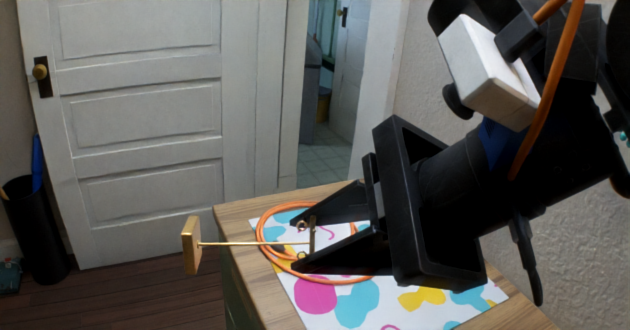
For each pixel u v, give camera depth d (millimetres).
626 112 121
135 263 1719
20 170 1430
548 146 156
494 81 113
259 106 1637
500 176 172
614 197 350
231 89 1515
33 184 1367
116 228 1598
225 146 1631
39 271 1461
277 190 1921
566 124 149
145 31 1267
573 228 405
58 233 1516
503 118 129
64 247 1580
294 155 1980
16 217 1307
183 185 1645
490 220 189
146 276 1654
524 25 118
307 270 268
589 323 386
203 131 1568
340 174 2575
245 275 495
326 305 457
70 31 1149
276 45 1541
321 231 582
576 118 151
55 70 1189
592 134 146
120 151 1442
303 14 1620
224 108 1543
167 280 1649
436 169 207
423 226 208
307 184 2439
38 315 1363
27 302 1408
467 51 124
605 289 365
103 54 1241
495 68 117
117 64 1276
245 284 484
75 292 1509
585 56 128
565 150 151
